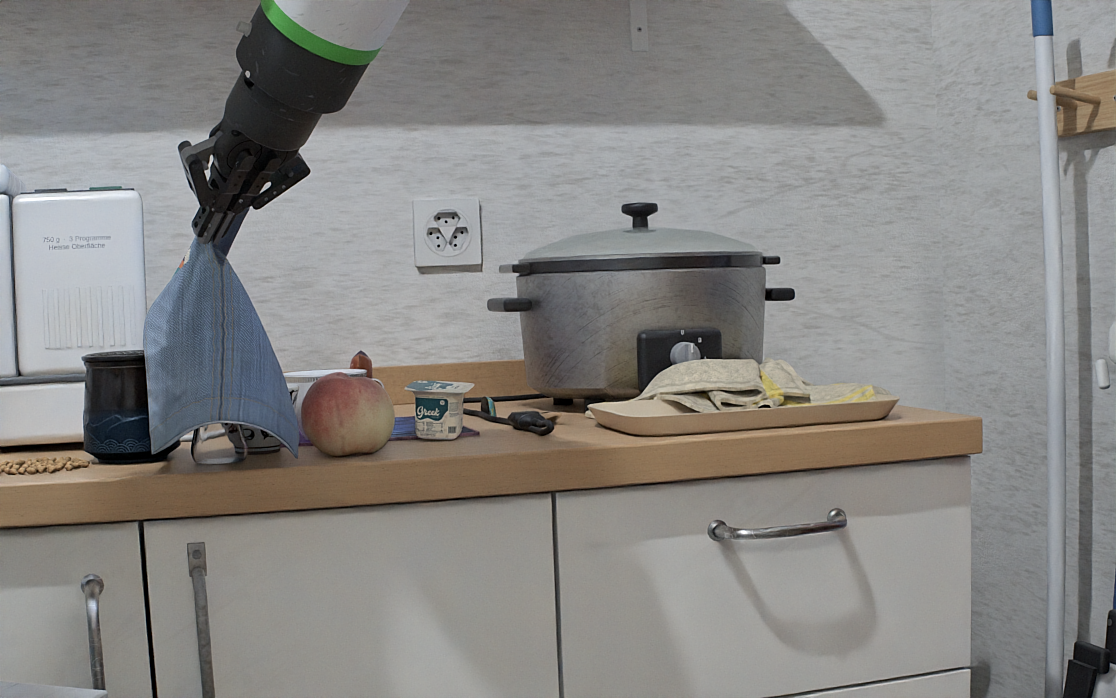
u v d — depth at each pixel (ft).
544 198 6.289
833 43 6.671
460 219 6.153
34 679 3.927
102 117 5.725
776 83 6.592
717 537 4.525
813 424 4.671
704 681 4.531
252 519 4.101
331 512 4.168
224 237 4.200
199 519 4.056
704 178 6.503
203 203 3.871
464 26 6.157
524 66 6.241
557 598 4.410
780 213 6.618
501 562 4.323
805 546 4.617
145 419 4.211
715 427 4.555
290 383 4.591
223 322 3.931
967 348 6.697
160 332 4.049
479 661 4.313
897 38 6.771
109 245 4.621
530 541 4.347
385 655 4.228
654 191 6.435
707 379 5.048
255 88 3.665
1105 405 5.687
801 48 6.624
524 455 4.261
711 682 4.538
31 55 5.628
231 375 3.872
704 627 4.524
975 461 6.669
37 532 3.921
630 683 4.458
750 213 6.575
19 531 3.905
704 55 6.483
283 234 5.965
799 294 6.660
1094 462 5.773
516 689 4.350
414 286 6.135
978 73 6.461
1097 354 5.726
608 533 4.419
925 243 6.849
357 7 3.475
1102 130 5.540
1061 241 5.527
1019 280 6.250
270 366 3.961
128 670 4.007
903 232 6.811
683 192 6.476
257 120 3.696
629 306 5.267
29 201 4.540
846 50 6.692
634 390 5.316
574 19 6.299
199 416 3.837
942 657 4.788
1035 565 6.211
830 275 6.704
